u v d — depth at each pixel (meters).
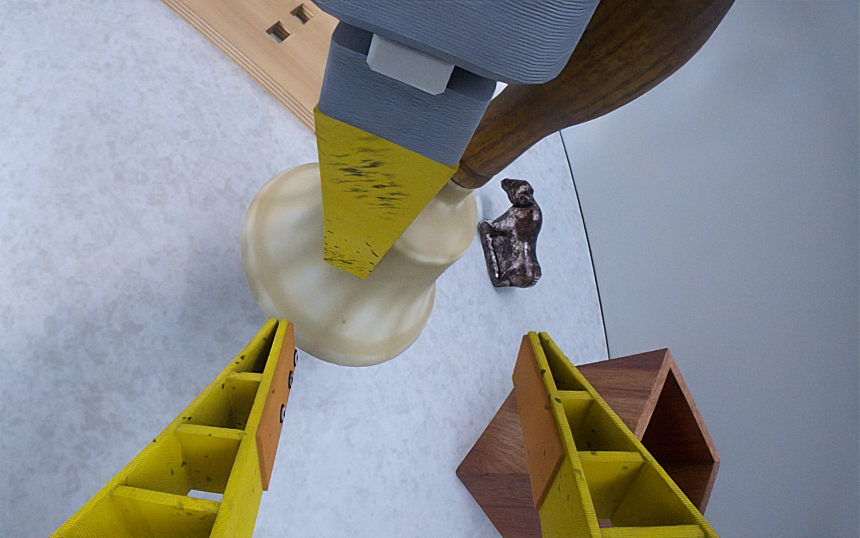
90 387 0.210
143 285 0.229
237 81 0.276
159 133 0.251
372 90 0.065
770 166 0.227
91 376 0.211
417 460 0.257
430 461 0.260
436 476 0.259
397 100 0.065
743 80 0.238
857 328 0.179
